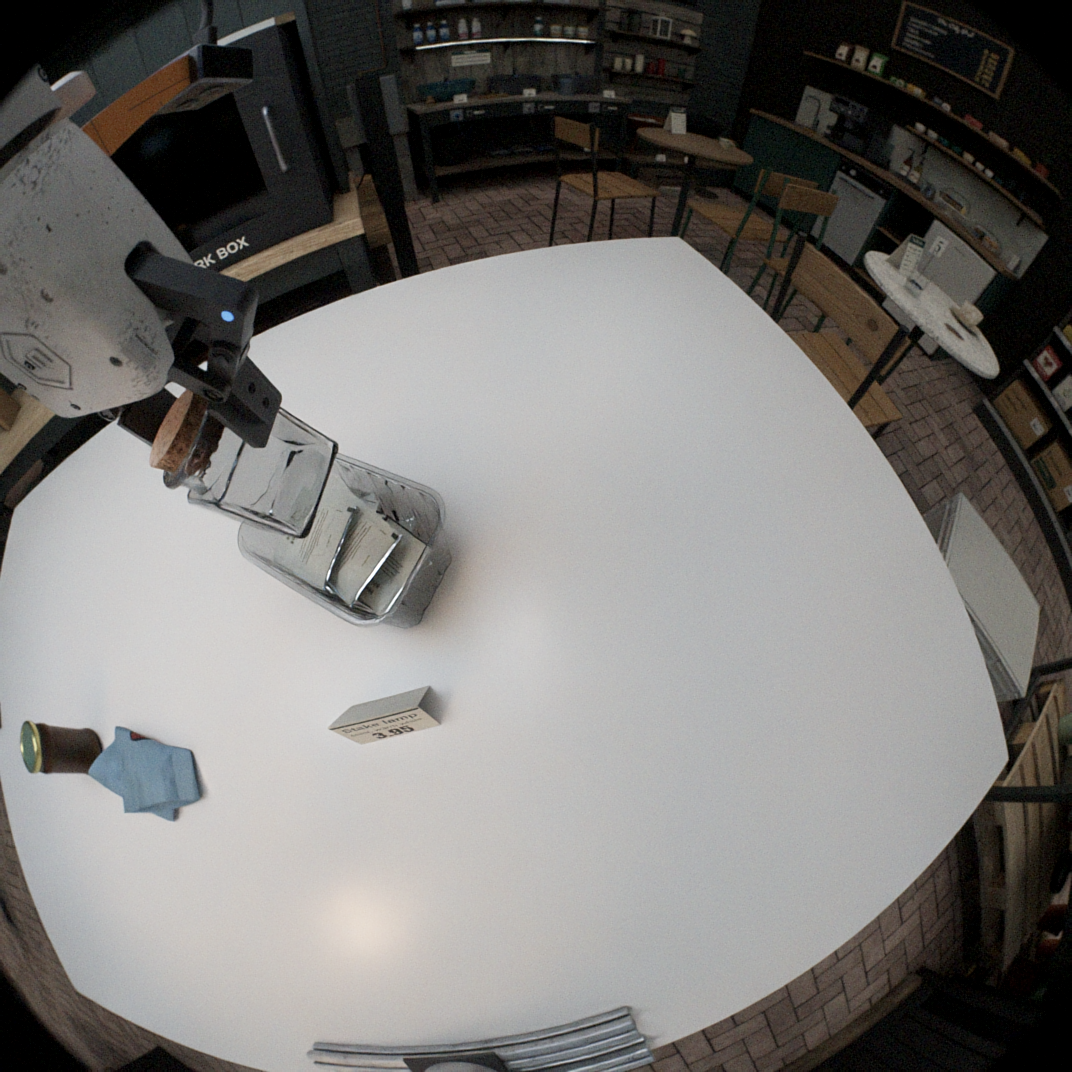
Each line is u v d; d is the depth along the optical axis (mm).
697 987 222
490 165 2106
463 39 1259
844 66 923
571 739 337
